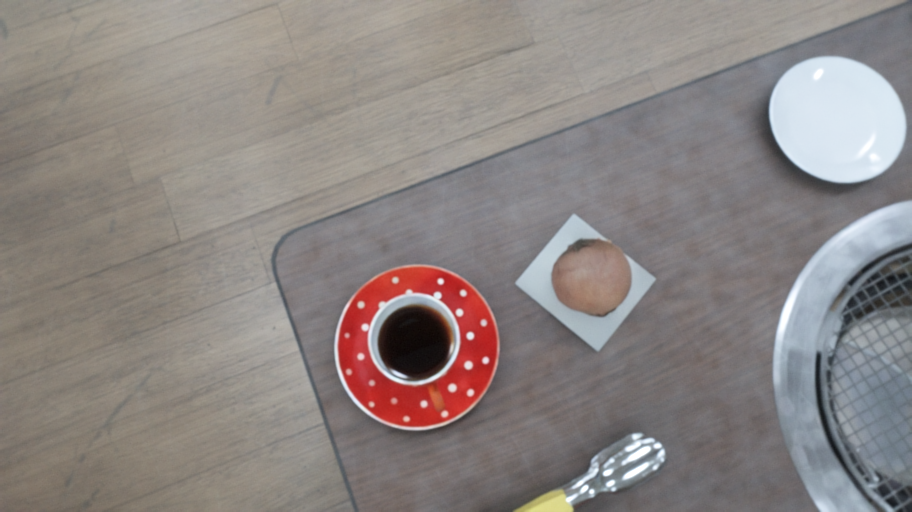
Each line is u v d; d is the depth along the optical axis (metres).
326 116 1.525
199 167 1.497
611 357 0.693
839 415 0.793
